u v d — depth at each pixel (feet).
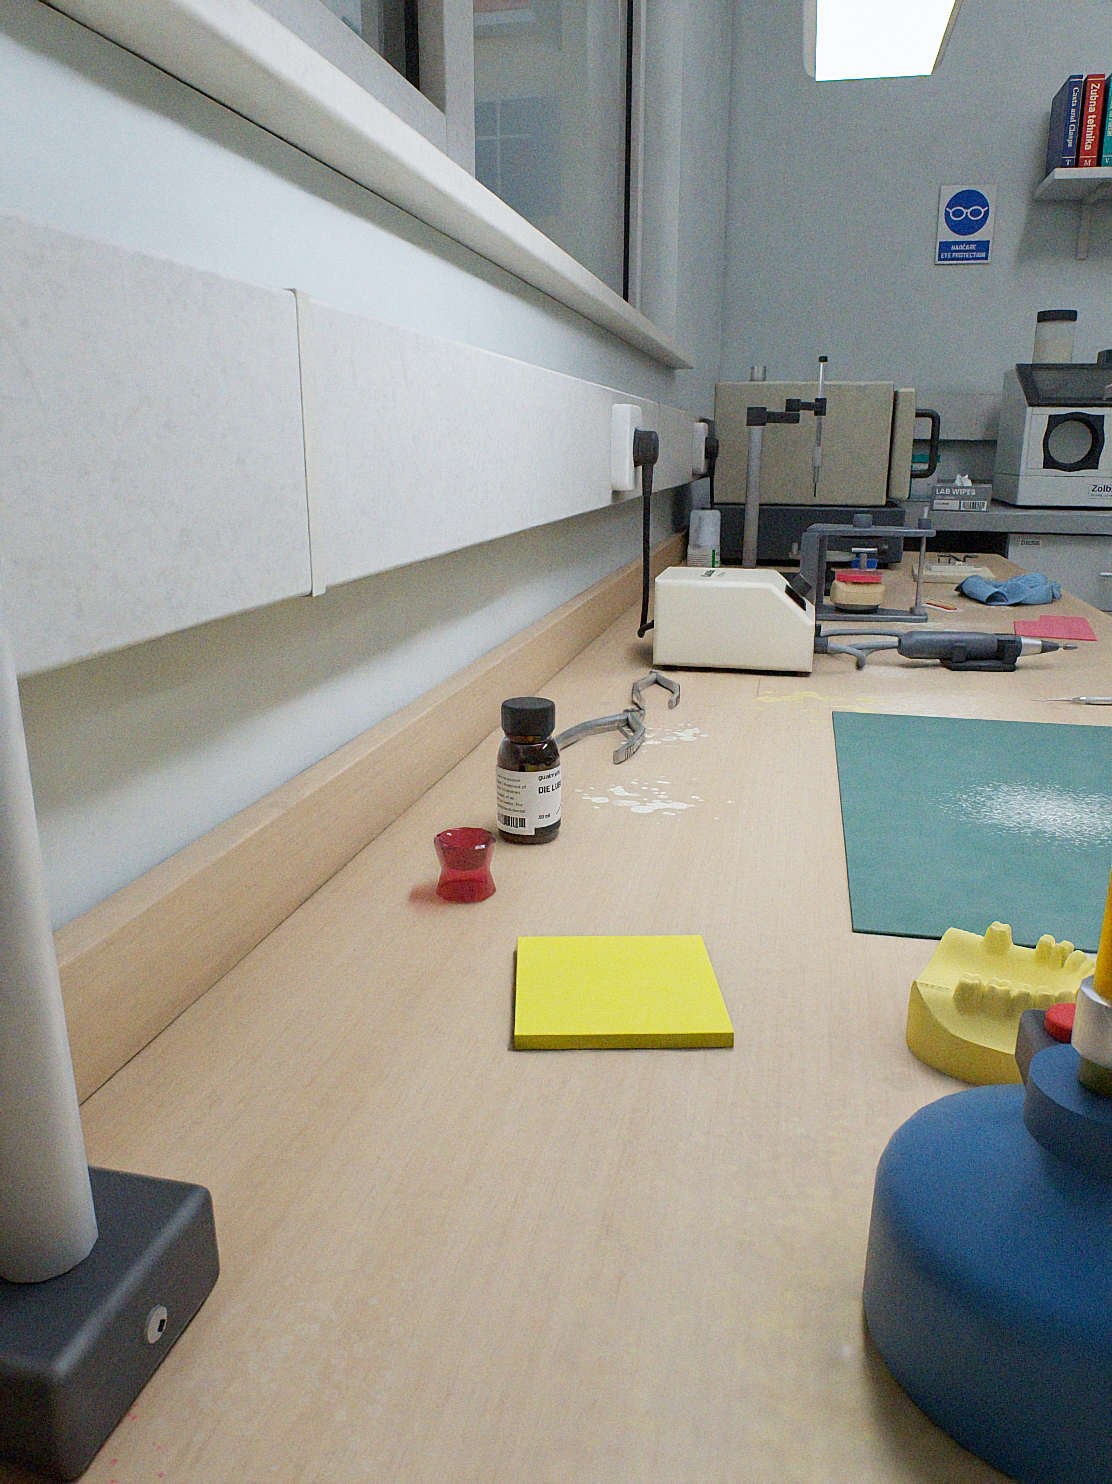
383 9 2.517
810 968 1.383
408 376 1.607
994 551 7.487
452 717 2.210
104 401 0.913
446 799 2.045
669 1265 0.876
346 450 1.407
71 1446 0.668
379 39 2.537
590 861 1.740
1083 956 1.197
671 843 1.820
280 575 1.250
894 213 8.354
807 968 1.383
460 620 2.433
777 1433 0.723
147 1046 1.196
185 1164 0.998
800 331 8.742
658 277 5.831
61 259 0.847
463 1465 0.699
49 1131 0.704
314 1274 0.865
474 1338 0.802
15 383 0.807
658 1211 0.940
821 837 1.849
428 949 1.434
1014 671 3.238
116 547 0.944
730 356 8.915
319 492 1.332
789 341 8.782
